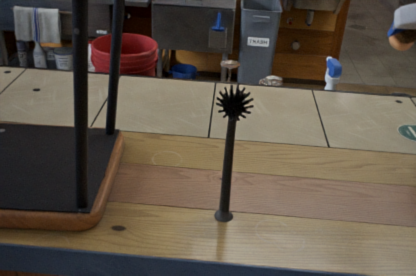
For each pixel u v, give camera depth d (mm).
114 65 1039
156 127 1228
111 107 1080
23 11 3404
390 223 943
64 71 1513
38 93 1364
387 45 5232
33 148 1041
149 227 896
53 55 3925
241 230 903
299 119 1308
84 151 801
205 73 4193
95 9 3432
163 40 3506
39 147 1046
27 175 954
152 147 1143
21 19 3437
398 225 940
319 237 897
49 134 1096
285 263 834
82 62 702
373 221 946
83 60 702
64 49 3763
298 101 1408
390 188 1047
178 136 1195
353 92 1483
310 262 839
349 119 1324
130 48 1752
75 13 658
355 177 1077
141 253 837
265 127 1259
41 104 1306
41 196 899
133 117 1269
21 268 862
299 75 4141
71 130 1117
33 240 851
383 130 1278
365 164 1127
